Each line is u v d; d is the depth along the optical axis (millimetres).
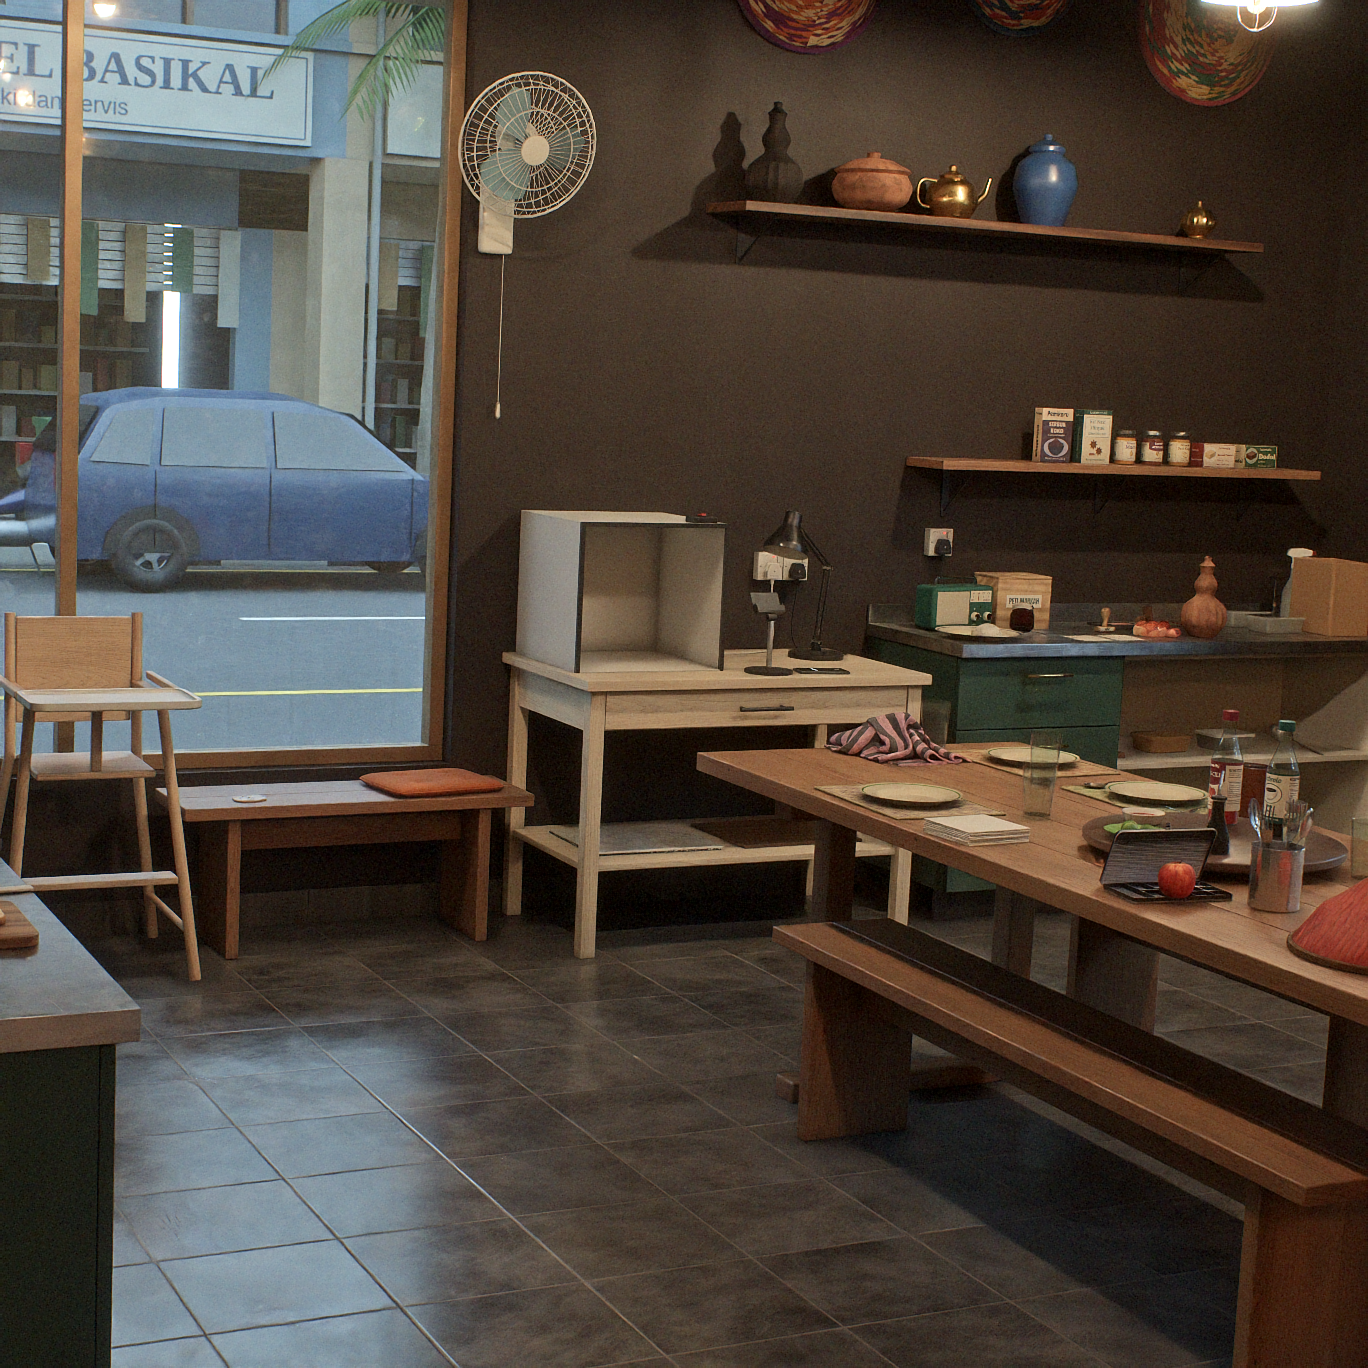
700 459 7215
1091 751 7358
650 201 7024
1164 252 7875
